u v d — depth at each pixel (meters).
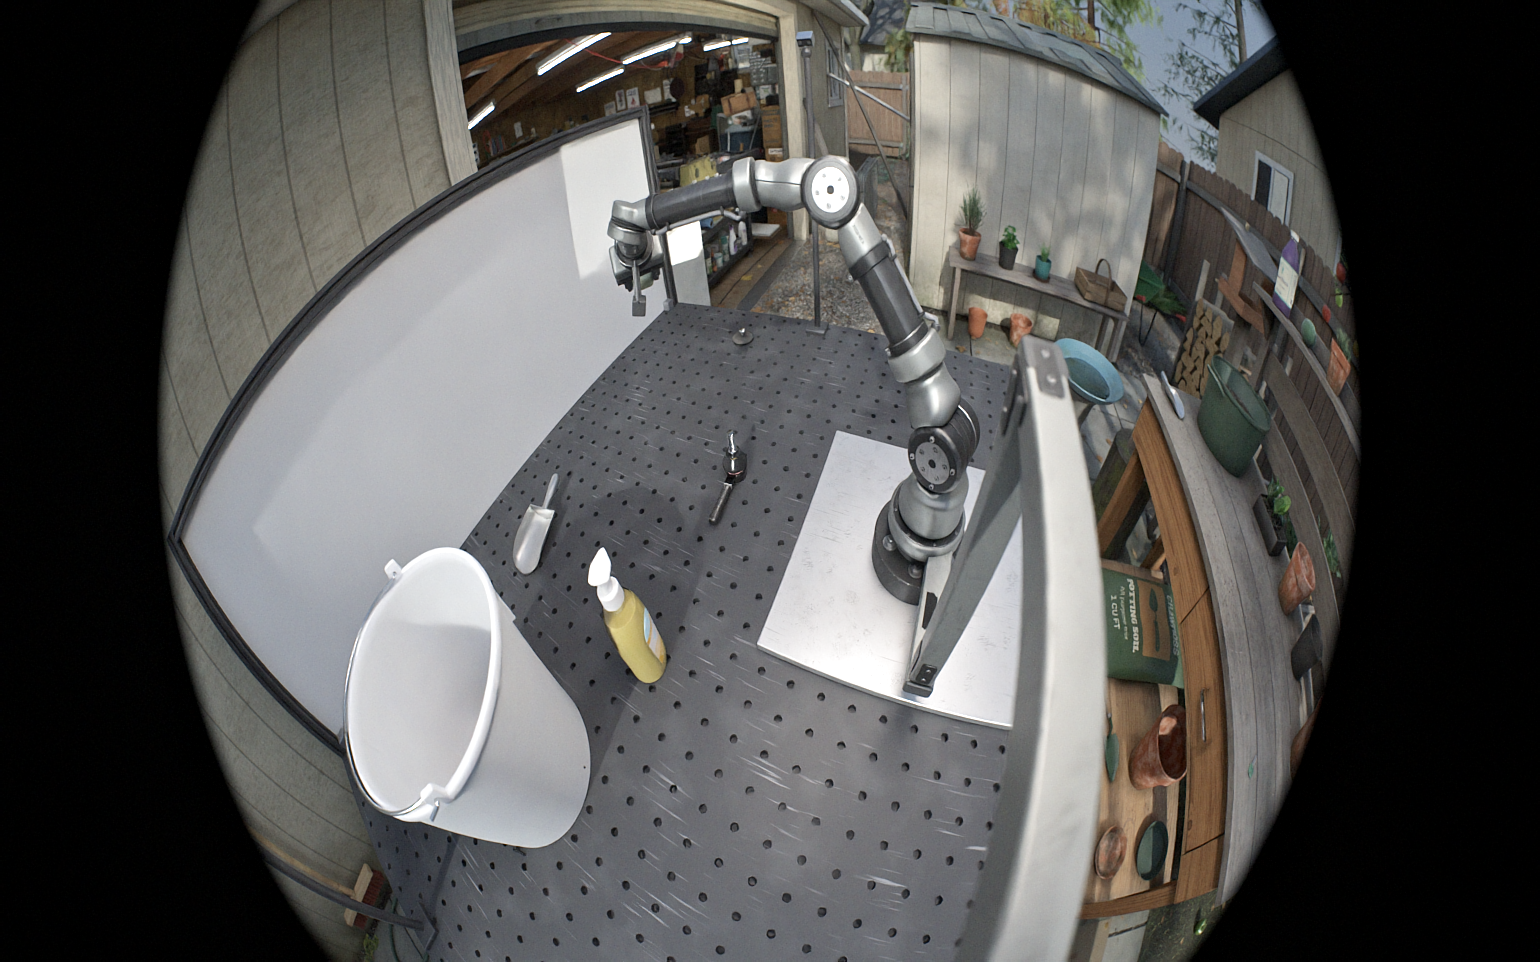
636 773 0.459
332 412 0.409
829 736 0.482
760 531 0.740
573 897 0.317
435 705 0.393
